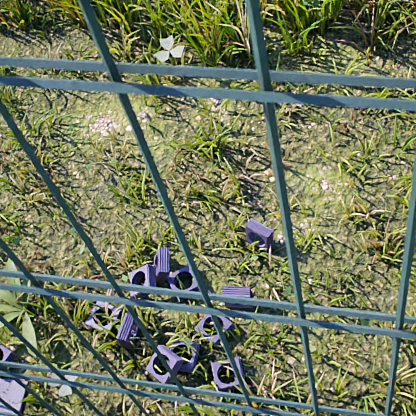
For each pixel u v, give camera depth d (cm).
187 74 26.9
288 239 35.4
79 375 65.1
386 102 25.1
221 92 26.2
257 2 22.8
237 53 185.9
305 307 43.6
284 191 32.0
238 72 26.5
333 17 187.1
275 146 29.1
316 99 25.6
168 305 44.9
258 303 44.2
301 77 26.1
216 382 151.1
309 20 185.1
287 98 25.8
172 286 161.3
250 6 22.8
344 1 182.7
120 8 194.9
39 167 33.9
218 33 185.3
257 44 24.2
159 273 160.3
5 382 159.0
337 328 42.9
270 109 27.2
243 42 184.3
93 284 46.2
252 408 61.7
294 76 26.1
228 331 156.5
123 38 192.0
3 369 66.3
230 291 155.6
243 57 186.6
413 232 33.0
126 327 155.5
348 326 42.7
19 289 46.8
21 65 28.2
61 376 65.0
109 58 26.4
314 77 26.0
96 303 162.2
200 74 26.8
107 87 27.1
